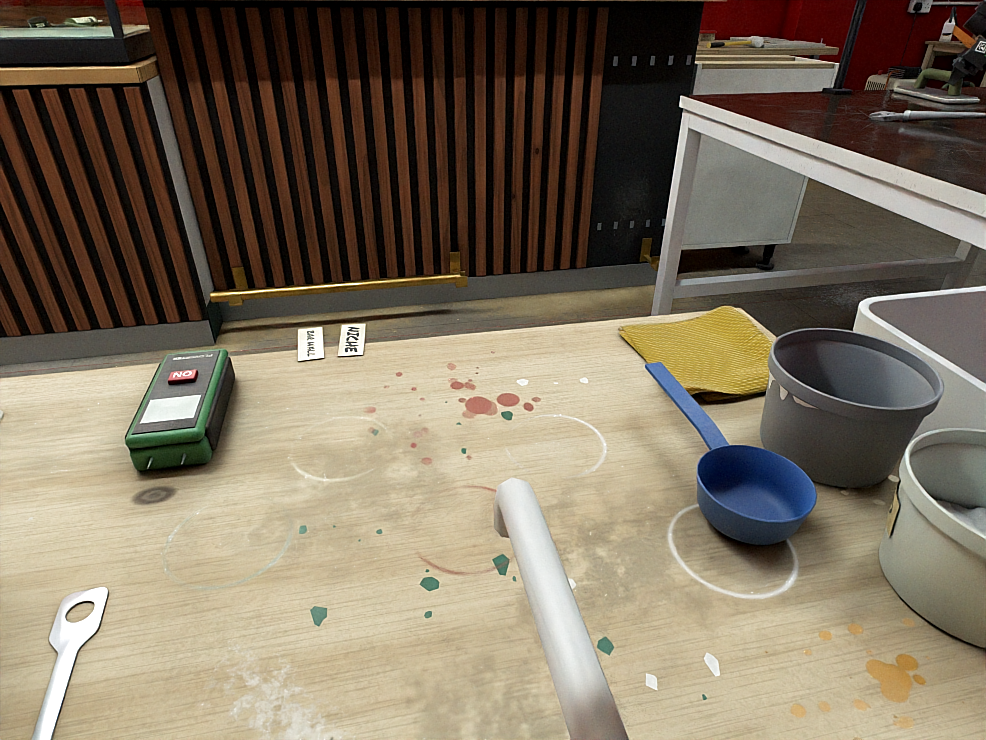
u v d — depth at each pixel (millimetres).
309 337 614
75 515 409
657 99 2277
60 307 2027
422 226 2320
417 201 2289
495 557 381
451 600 355
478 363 577
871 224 3380
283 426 493
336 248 2296
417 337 2268
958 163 1146
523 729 293
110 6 1680
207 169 2086
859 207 3640
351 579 367
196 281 2083
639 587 363
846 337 477
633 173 2407
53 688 307
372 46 1980
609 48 2151
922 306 573
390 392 535
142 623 341
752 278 2183
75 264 1976
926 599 338
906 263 2310
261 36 1904
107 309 2051
